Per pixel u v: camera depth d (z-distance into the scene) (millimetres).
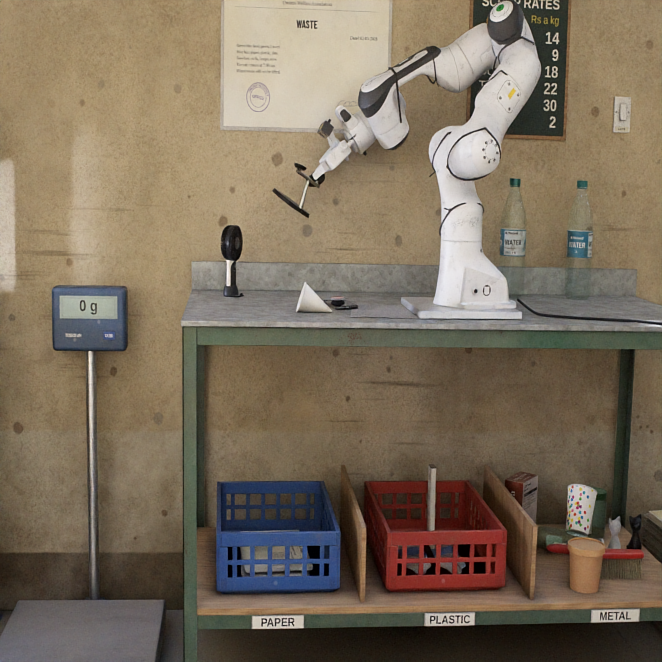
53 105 3017
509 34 2736
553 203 3189
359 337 2550
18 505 3161
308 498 3122
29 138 3023
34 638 2817
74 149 3038
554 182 3181
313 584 2705
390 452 3245
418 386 3226
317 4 3043
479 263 2699
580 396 3278
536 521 3319
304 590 2710
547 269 3176
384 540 2790
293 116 3079
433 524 3107
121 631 2878
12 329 3090
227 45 3035
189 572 2587
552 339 2595
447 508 3286
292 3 3036
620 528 2956
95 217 3070
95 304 2988
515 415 3266
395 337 2558
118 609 3017
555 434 3287
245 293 3030
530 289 3179
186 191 3084
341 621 2642
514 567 2863
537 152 3164
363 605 2652
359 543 2695
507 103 2684
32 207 3049
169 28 3018
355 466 3241
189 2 3014
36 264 3072
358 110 3094
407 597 2707
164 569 3228
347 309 2759
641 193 3210
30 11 2976
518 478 3121
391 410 3228
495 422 3263
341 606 2642
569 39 3120
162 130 3055
